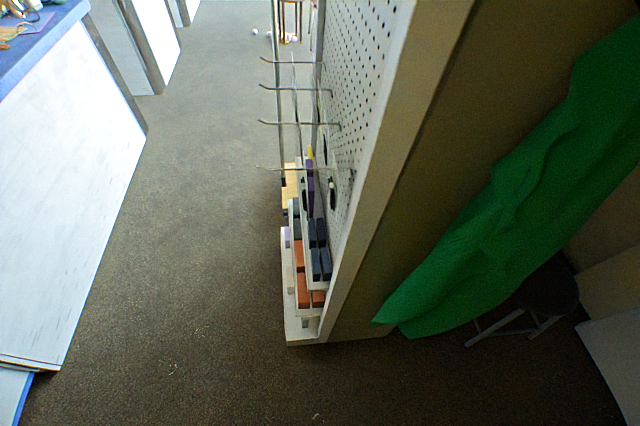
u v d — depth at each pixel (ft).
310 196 2.763
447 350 4.604
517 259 1.346
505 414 4.118
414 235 1.757
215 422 3.891
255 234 5.718
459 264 1.401
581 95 0.824
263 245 5.580
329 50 2.273
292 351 4.483
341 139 2.016
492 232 1.201
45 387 4.011
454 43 0.797
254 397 4.090
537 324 4.472
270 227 5.835
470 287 1.660
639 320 3.829
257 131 7.611
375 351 4.544
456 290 1.767
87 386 4.051
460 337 4.735
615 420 4.113
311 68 9.769
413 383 4.300
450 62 0.857
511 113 1.027
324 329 3.747
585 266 5.213
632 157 0.906
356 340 4.630
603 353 4.327
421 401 4.165
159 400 4.003
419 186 1.342
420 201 1.449
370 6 1.225
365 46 1.331
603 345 4.323
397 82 0.882
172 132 7.426
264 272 5.249
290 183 6.022
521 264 1.365
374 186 1.311
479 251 1.327
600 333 4.360
